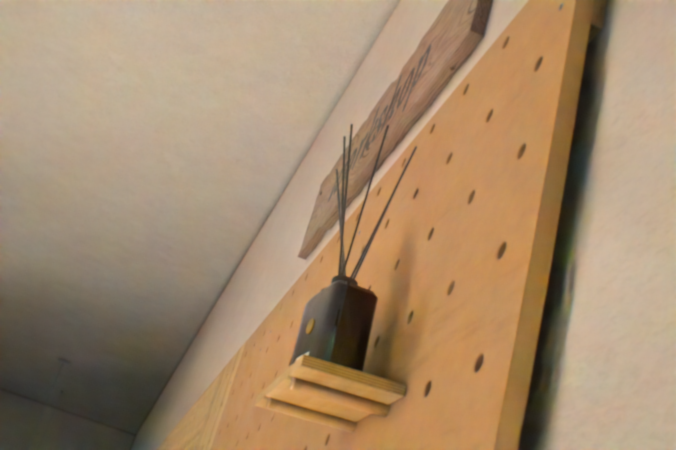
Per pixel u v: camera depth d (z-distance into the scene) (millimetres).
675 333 509
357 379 819
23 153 3611
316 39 2443
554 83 759
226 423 2023
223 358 3084
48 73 2986
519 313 645
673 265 539
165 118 3050
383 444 837
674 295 525
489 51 1014
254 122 2920
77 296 5174
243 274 3617
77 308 5396
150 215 3829
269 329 1925
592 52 806
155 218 3844
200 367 3957
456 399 700
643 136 644
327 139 2572
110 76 2900
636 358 539
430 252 934
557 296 683
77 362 6689
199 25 2526
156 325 5264
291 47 2505
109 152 3395
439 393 743
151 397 7078
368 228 1301
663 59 658
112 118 3149
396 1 2221
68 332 5967
